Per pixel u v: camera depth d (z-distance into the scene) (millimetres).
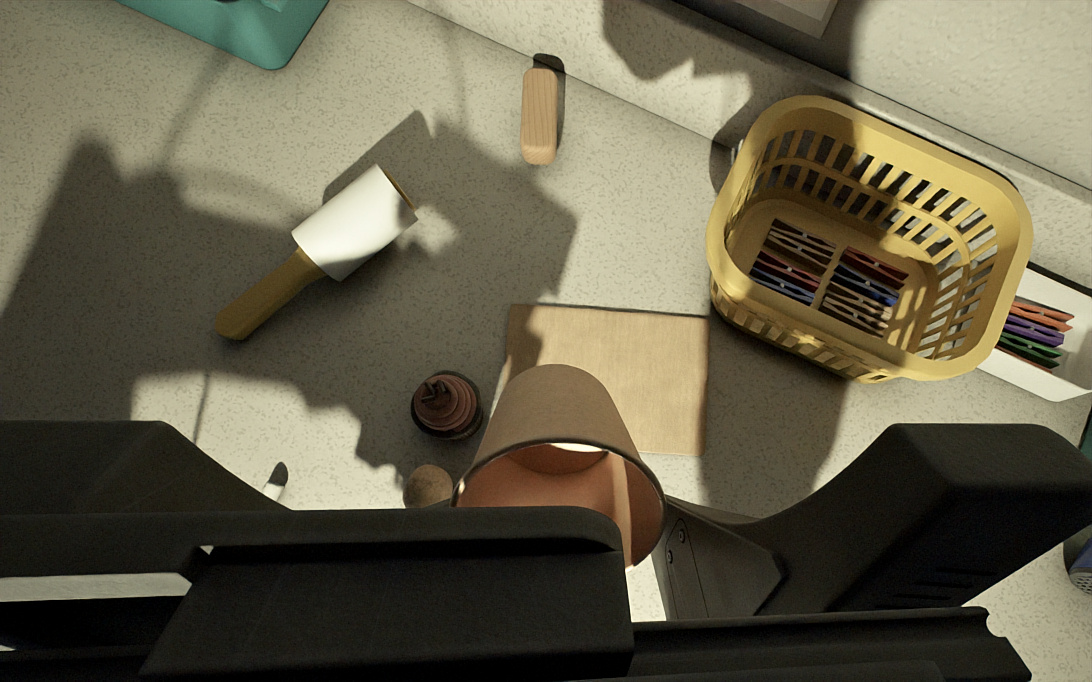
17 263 429
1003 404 457
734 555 83
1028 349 450
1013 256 376
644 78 445
